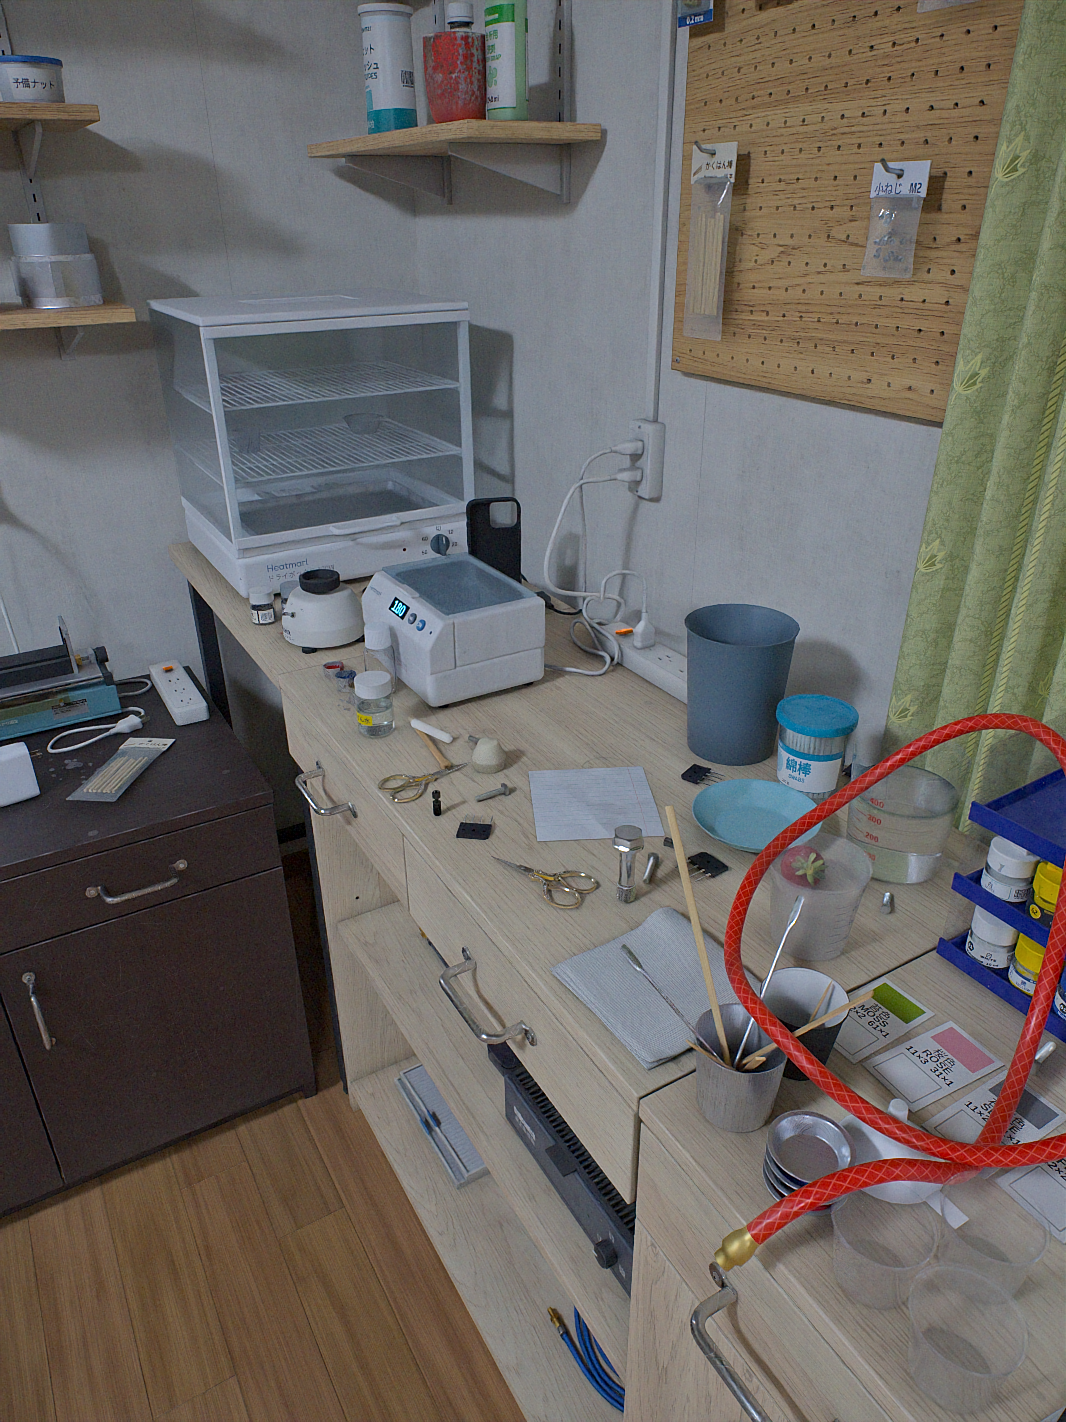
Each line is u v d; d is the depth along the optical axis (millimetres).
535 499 1608
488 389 1656
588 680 1211
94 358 1569
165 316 1449
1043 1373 491
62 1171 1406
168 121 1494
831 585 1089
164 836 1279
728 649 958
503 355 1586
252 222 1607
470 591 1274
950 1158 561
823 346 993
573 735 1086
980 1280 534
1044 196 766
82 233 1380
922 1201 574
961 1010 712
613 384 1348
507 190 1459
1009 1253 544
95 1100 1387
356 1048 1539
